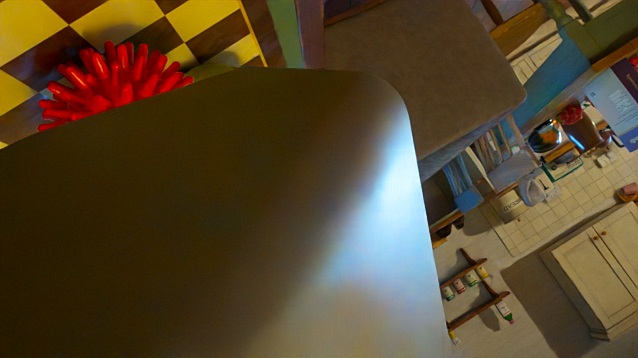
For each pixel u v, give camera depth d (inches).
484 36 71.83
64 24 11.32
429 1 71.46
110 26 12.15
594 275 191.48
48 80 12.62
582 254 192.67
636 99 80.80
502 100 69.56
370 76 2.14
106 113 1.98
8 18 10.37
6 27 10.54
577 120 104.23
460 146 80.66
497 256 205.43
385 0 70.75
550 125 109.41
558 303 202.13
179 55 14.70
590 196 207.02
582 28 82.77
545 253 197.92
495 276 204.39
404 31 68.86
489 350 200.63
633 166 208.04
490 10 102.18
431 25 70.22
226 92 2.08
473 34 71.47
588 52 82.20
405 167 1.98
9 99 12.45
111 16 11.89
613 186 207.24
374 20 68.33
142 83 11.81
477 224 207.45
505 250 205.64
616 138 209.84
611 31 82.77
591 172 208.32
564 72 89.42
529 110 106.10
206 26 14.21
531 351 200.04
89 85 11.26
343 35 66.54
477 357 200.43
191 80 12.33
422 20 70.13
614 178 207.66
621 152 208.99
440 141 65.52
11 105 12.68
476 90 68.82
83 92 11.69
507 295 196.06
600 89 85.42
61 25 11.30
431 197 209.62
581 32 82.69
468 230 207.25
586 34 82.61
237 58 16.63
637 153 208.70
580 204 206.73
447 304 203.56
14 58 11.39
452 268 205.40
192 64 15.48
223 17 14.28
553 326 201.02
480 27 72.17
